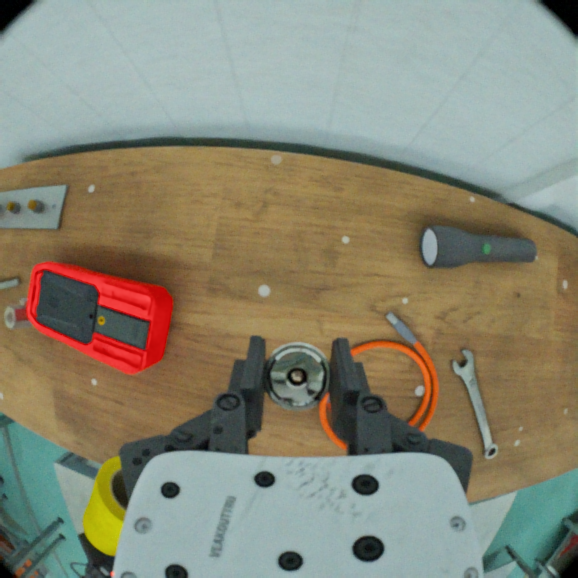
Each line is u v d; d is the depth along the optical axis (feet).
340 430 0.417
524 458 1.026
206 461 0.260
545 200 0.976
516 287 1.020
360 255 1.024
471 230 1.020
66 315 0.863
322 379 0.445
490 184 1.180
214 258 1.028
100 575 0.569
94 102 0.862
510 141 0.783
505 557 3.673
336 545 0.176
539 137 0.672
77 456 1.923
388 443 0.307
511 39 0.347
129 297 0.862
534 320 1.020
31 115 0.826
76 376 1.038
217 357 1.032
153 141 1.286
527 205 1.105
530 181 0.978
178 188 1.027
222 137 1.243
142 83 0.790
